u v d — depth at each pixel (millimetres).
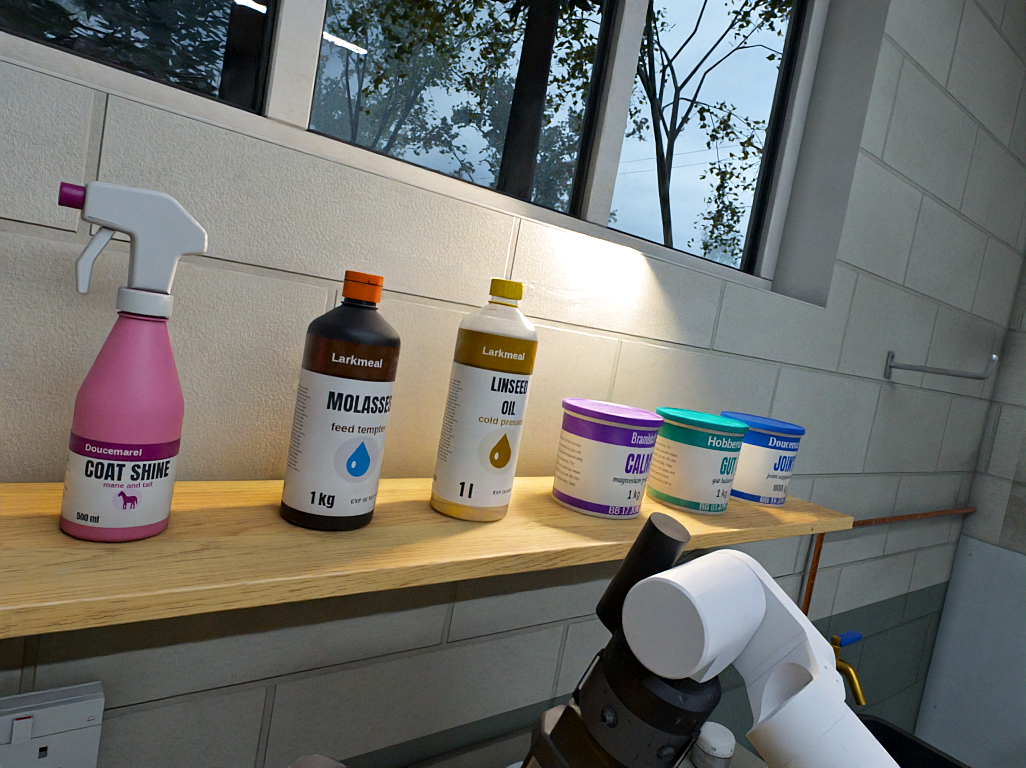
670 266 1035
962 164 1632
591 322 951
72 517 477
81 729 600
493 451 675
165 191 600
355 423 576
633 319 1004
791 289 1408
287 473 591
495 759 955
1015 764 1906
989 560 2003
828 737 402
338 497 579
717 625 425
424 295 779
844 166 1343
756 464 989
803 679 459
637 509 805
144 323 488
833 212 1352
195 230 502
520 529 685
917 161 1484
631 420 765
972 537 2049
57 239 558
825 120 1385
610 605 514
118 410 472
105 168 570
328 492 575
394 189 735
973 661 2009
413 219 755
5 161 529
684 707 458
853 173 1328
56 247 558
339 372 567
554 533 691
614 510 780
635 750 472
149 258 487
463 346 678
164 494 506
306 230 683
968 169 1658
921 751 1651
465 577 579
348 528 589
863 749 400
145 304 485
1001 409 2023
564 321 919
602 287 953
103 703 608
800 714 410
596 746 499
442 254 785
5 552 441
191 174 611
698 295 1089
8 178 532
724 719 1368
